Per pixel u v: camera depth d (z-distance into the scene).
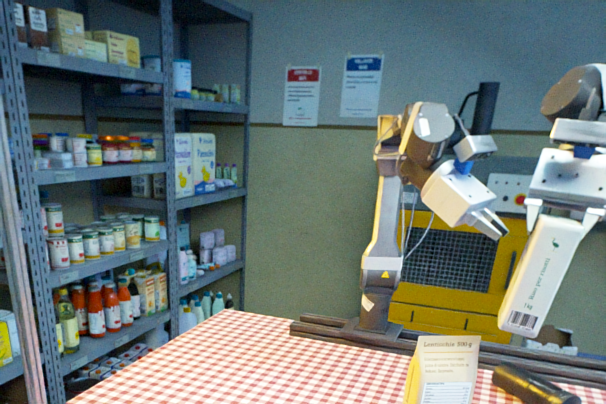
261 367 1.153
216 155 3.476
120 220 2.559
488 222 0.808
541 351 1.201
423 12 2.746
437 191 0.807
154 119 3.156
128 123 2.951
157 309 2.842
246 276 3.729
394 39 2.842
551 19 2.559
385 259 1.200
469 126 2.861
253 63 3.167
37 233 1.912
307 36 2.999
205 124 3.425
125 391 1.031
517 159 2.427
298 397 1.029
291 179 3.344
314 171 3.270
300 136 3.223
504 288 2.511
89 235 2.243
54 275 2.039
